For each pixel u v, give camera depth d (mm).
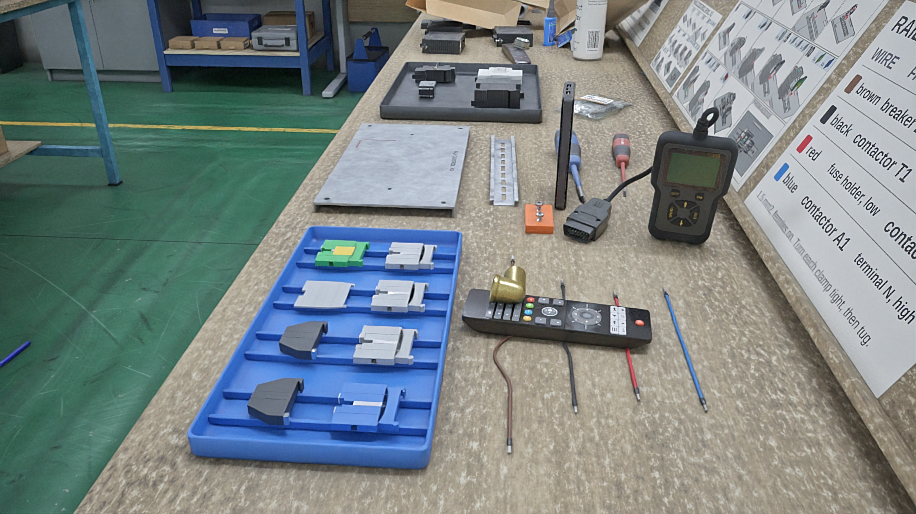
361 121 1190
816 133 766
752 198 827
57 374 1880
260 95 4245
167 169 3183
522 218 860
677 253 784
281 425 527
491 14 1795
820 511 466
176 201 2875
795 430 534
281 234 818
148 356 1954
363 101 1294
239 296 698
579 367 602
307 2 4662
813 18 894
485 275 738
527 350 623
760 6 1066
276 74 4689
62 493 1519
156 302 2200
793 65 885
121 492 476
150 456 506
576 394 570
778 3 1012
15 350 1950
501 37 1696
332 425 515
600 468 499
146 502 469
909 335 525
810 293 652
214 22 4382
